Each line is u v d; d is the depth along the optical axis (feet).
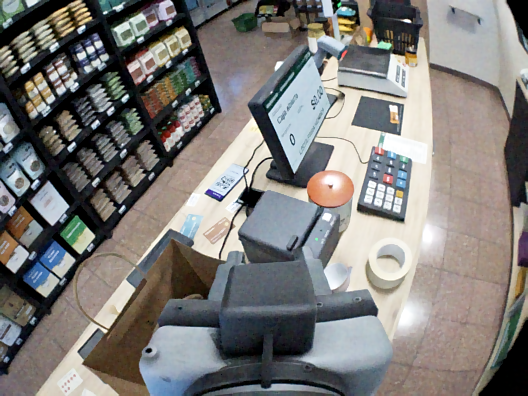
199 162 8.610
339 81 3.894
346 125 3.370
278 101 2.282
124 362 1.416
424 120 3.040
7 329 5.166
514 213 3.747
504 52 4.935
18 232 5.585
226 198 3.103
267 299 0.304
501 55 5.441
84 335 2.352
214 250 2.702
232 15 19.200
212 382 0.255
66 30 5.263
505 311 2.501
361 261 2.192
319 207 2.172
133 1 6.231
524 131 3.198
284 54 12.274
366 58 3.741
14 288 5.259
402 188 2.446
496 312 2.866
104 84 6.691
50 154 5.940
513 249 3.286
